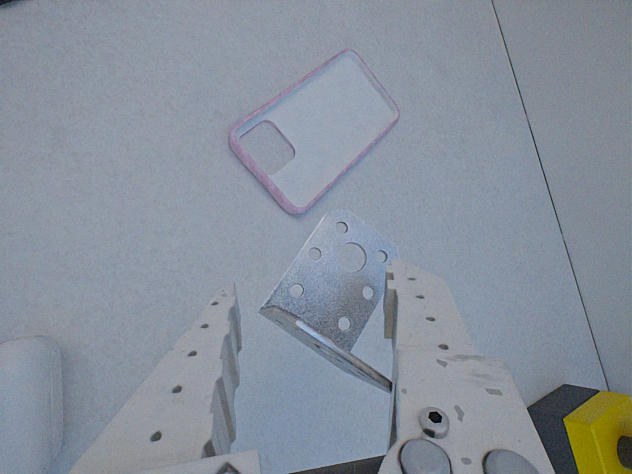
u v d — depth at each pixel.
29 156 0.187
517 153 0.387
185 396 0.065
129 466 0.053
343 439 0.235
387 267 0.108
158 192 0.213
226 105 0.243
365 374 0.076
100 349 0.185
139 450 0.055
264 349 0.223
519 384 0.320
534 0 0.384
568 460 0.289
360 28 0.316
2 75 0.189
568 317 0.372
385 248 0.131
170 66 0.231
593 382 0.370
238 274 0.225
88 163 0.199
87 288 0.187
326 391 0.236
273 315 0.085
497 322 0.322
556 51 0.373
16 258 0.176
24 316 0.174
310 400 0.230
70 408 0.175
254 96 0.254
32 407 0.135
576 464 0.284
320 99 0.277
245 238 0.231
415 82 0.335
